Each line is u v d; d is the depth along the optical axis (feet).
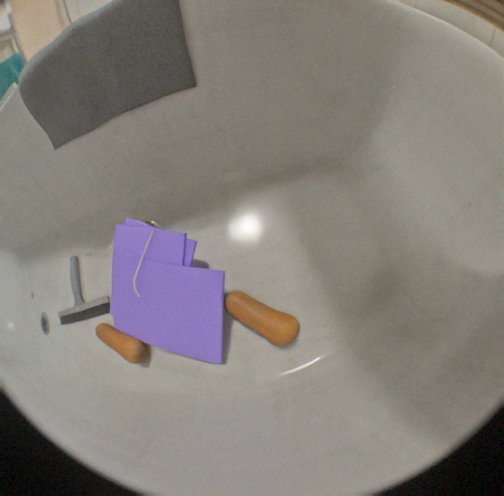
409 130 0.890
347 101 1.144
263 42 0.841
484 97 0.329
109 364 0.643
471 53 0.277
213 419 0.407
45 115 0.560
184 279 0.853
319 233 1.182
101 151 1.027
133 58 0.655
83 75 0.565
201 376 0.701
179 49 0.728
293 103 1.207
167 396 0.558
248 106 1.178
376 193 1.164
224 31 0.741
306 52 0.912
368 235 1.113
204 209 1.330
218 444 0.231
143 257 0.922
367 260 1.034
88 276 1.021
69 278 0.983
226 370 0.734
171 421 0.351
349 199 1.269
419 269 0.806
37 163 0.758
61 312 0.758
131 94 0.803
